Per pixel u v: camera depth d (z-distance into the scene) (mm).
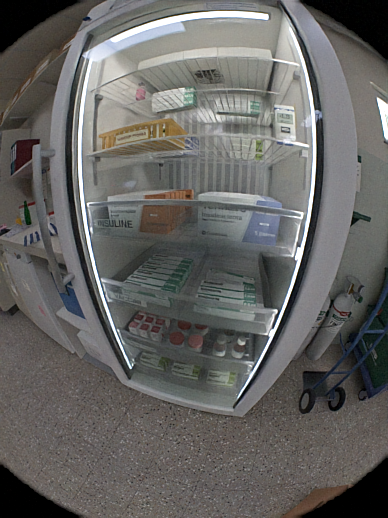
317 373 809
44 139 971
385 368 385
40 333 1068
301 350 919
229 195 360
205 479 325
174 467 396
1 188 875
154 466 390
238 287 514
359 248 703
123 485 235
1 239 661
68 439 397
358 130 432
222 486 272
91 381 819
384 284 628
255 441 508
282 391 771
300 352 929
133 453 446
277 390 786
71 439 406
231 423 637
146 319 642
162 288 508
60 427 447
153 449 488
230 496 199
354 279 779
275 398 738
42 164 960
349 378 673
